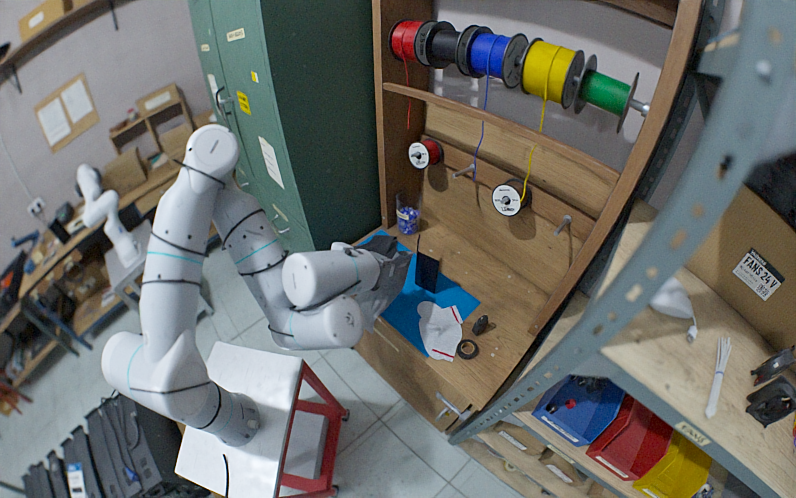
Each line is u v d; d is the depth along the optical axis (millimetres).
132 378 284
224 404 506
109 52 1005
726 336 289
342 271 530
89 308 1410
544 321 745
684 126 379
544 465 779
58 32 528
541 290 928
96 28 792
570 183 662
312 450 985
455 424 1057
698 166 140
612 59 430
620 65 425
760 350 252
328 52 596
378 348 1121
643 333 315
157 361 306
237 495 474
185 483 776
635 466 432
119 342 315
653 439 445
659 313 335
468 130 808
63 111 915
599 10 379
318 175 810
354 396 1451
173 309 339
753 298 278
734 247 294
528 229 847
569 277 609
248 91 685
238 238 481
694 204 156
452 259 1019
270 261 512
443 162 932
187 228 368
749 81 74
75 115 1025
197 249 387
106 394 1180
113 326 1559
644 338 309
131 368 289
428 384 912
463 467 1192
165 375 295
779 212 211
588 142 590
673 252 188
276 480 523
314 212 878
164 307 328
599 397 586
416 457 1234
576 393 601
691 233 167
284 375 716
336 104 712
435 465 1204
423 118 905
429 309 874
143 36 1155
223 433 510
